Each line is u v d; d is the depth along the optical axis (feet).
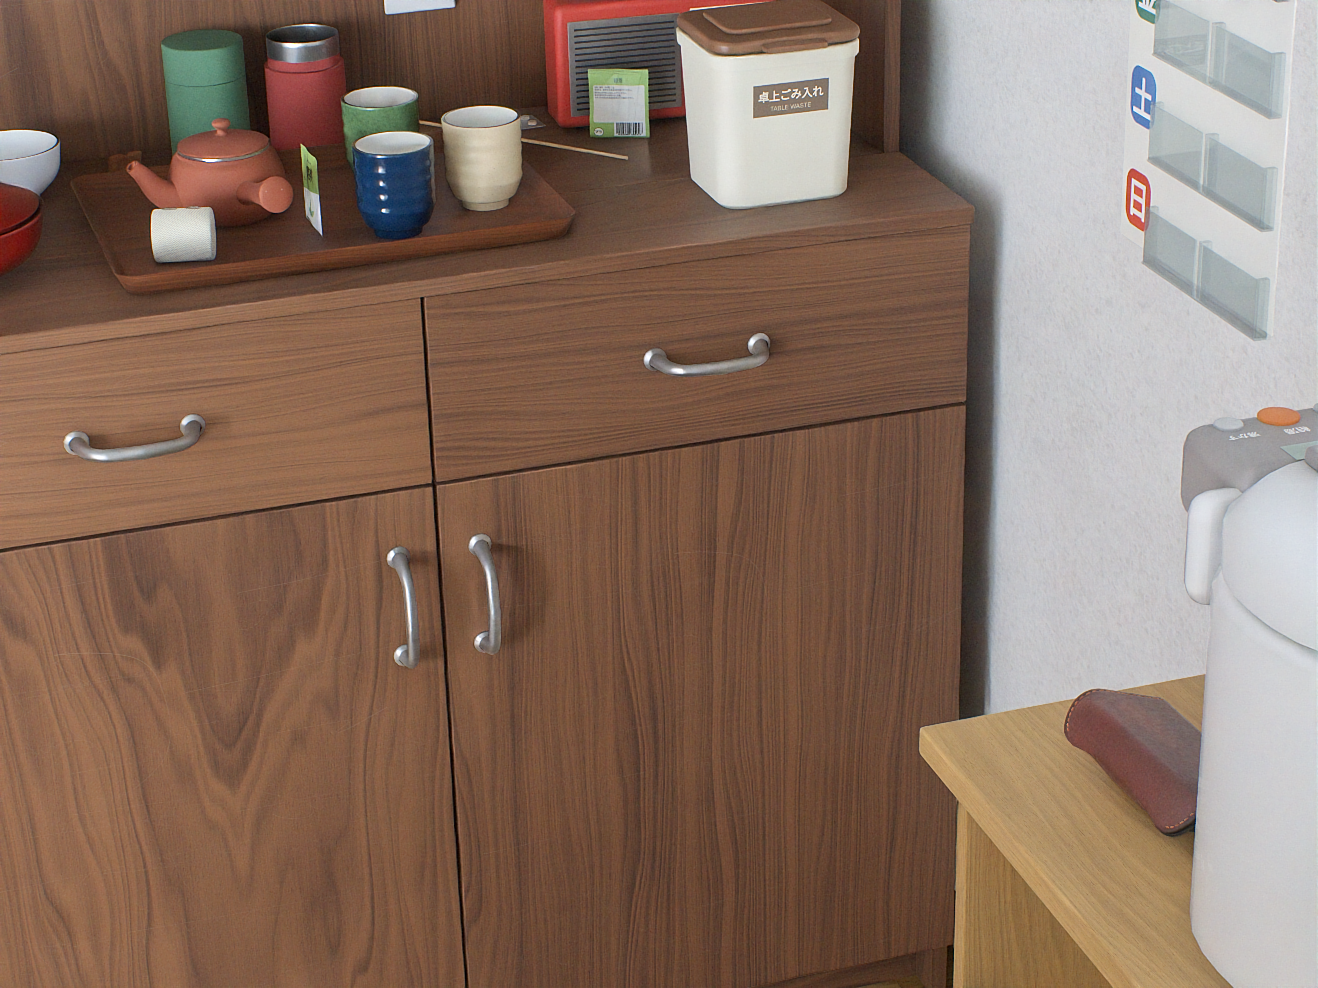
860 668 8.548
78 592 7.641
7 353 7.311
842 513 8.307
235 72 8.403
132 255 7.755
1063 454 8.061
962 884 6.394
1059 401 8.031
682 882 8.659
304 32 8.641
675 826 8.567
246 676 7.904
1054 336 7.996
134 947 8.140
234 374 7.531
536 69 8.981
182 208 7.657
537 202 8.069
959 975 6.504
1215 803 5.221
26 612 7.617
